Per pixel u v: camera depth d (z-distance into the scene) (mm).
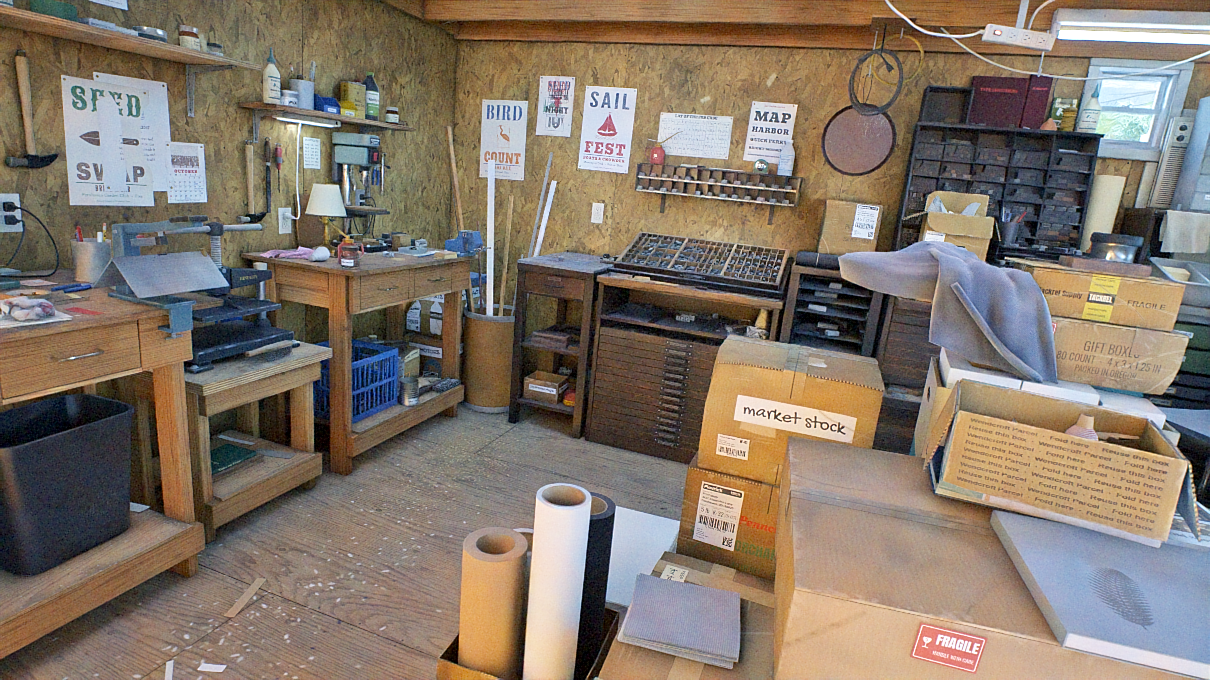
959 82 2984
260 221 2731
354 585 2037
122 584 1739
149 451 2222
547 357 4031
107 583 1698
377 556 2200
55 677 1564
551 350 3339
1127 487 900
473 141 3918
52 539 1645
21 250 1922
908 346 2792
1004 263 2645
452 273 3179
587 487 2851
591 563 1267
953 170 2880
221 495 2165
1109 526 910
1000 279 1257
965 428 1000
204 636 1758
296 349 2429
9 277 1839
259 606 1897
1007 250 2598
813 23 2803
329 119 2856
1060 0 2475
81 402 1861
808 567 828
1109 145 2829
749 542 1471
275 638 1777
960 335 1297
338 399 2666
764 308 2909
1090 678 714
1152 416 1169
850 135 2882
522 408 3740
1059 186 2750
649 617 1133
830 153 2926
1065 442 937
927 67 3017
